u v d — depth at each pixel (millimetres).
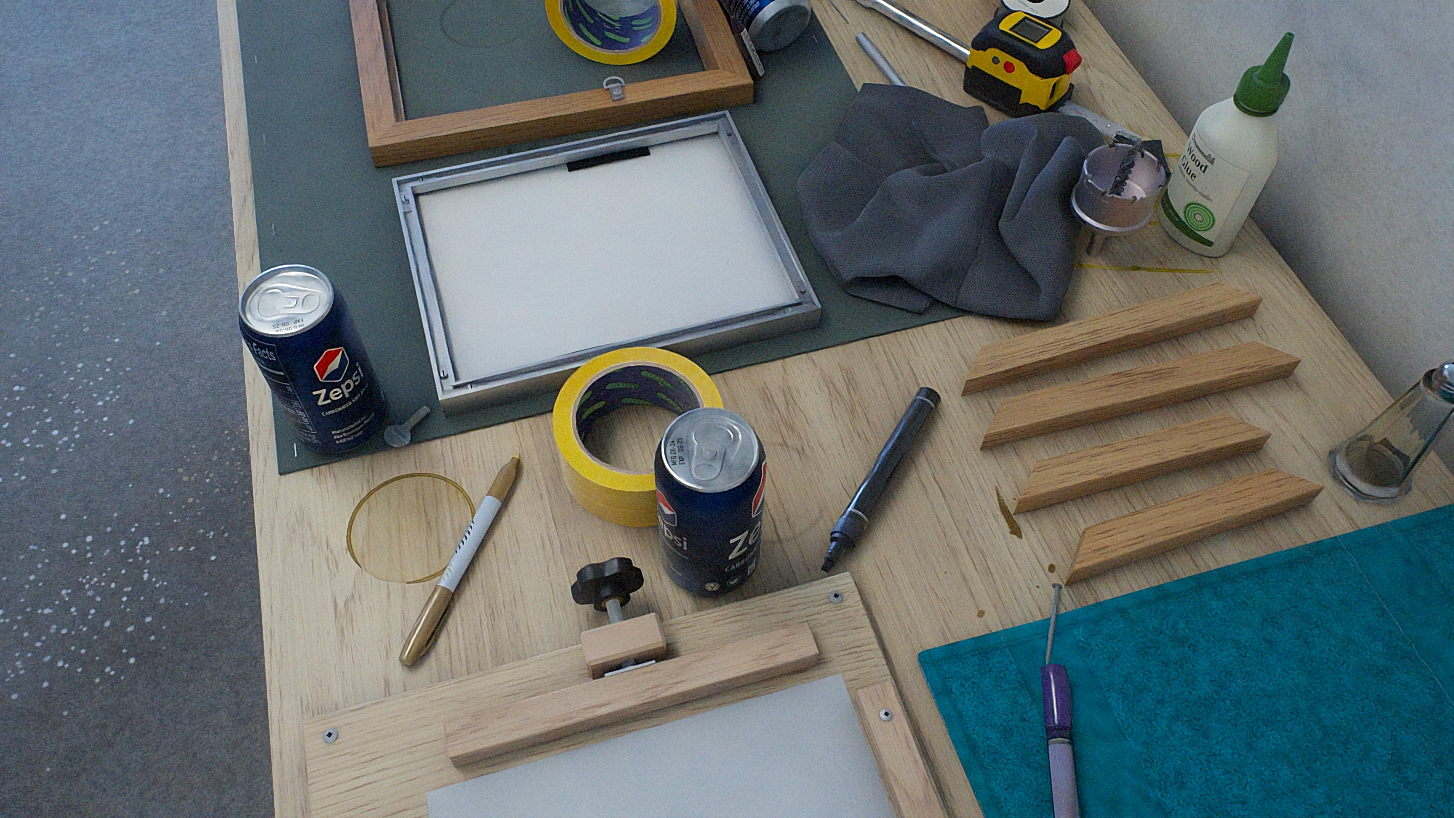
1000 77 896
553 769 596
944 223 804
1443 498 717
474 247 817
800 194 846
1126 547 672
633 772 595
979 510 709
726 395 758
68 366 1885
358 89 926
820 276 815
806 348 777
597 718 598
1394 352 773
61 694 1564
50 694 1564
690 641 638
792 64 949
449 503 708
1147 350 782
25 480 1759
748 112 915
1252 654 651
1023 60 869
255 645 1606
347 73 938
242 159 883
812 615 647
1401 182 734
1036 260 784
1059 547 694
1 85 2283
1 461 1778
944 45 953
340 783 591
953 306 800
